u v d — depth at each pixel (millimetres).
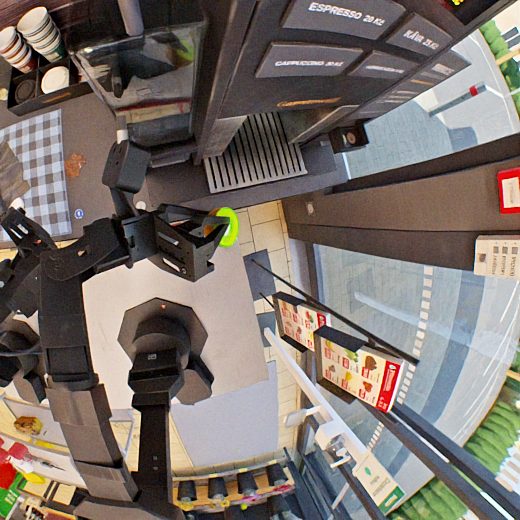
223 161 480
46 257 163
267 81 188
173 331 400
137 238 215
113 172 200
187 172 528
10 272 327
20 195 522
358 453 200
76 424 96
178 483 917
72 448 84
